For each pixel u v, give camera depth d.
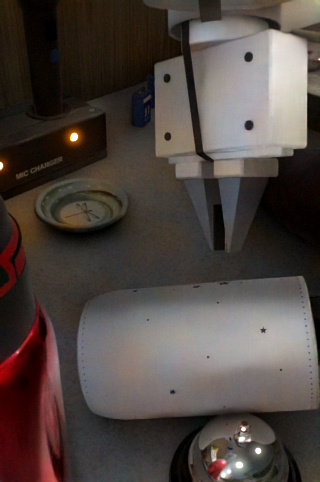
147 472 0.385
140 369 0.361
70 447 0.399
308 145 0.773
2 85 0.759
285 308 0.358
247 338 0.353
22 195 0.656
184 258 0.571
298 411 0.427
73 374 0.450
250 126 0.357
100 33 0.837
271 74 0.345
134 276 0.547
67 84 0.834
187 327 0.361
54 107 0.674
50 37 0.627
